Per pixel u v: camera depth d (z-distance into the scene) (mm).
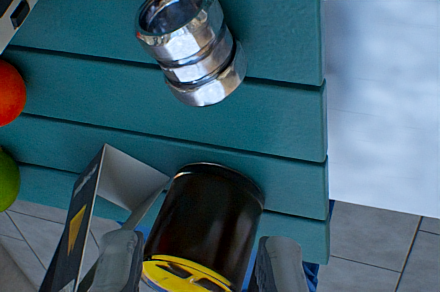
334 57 534
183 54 359
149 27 381
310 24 377
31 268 3335
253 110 460
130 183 606
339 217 1997
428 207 668
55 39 463
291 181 520
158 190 588
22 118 571
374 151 619
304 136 467
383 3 474
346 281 2344
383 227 1966
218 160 528
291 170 508
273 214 576
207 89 379
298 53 400
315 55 397
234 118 475
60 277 568
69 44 463
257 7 379
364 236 2045
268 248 206
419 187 644
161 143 534
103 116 527
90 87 499
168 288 548
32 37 469
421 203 666
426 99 541
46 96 529
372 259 2151
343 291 2421
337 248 2163
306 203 541
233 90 385
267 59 413
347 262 2222
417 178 633
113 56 459
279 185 531
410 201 669
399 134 588
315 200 533
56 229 2791
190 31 350
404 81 532
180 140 528
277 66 415
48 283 1186
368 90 553
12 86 485
